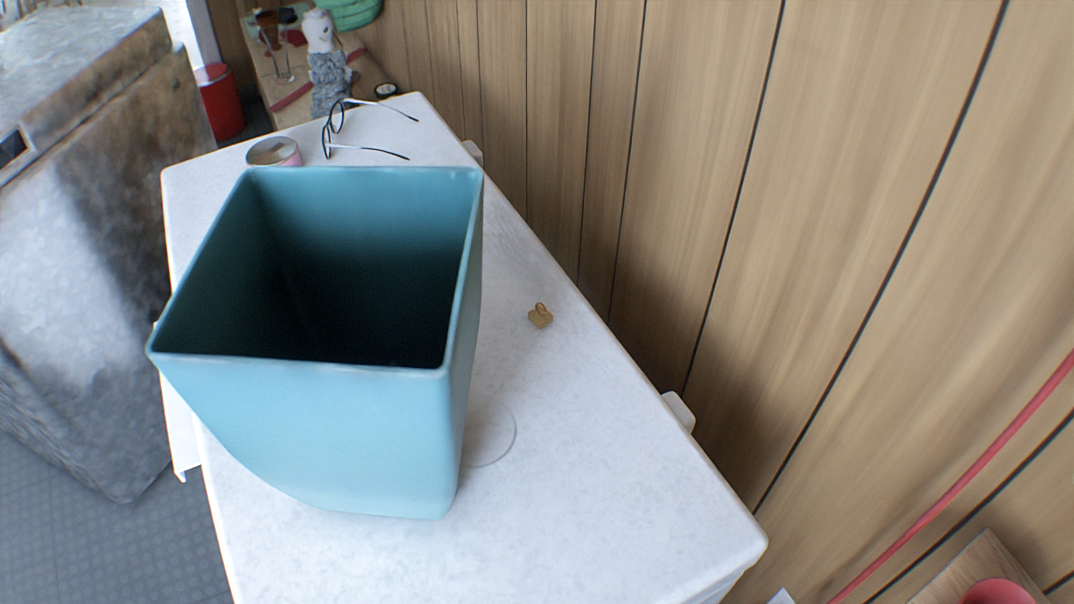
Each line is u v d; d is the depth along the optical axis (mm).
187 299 421
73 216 1067
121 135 1132
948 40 405
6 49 1148
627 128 860
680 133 758
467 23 1239
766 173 647
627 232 961
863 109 505
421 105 1102
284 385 382
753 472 857
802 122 576
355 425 413
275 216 539
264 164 926
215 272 460
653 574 559
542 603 542
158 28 1196
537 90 1066
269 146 960
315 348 637
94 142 1069
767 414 786
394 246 556
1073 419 397
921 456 563
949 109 427
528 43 1033
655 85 767
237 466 627
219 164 993
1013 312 430
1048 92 347
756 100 621
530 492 617
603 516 600
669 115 765
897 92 466
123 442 1342
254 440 445
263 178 512
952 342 495
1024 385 436
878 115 492
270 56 2128
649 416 677
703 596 605
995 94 387
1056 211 371
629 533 588
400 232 545
